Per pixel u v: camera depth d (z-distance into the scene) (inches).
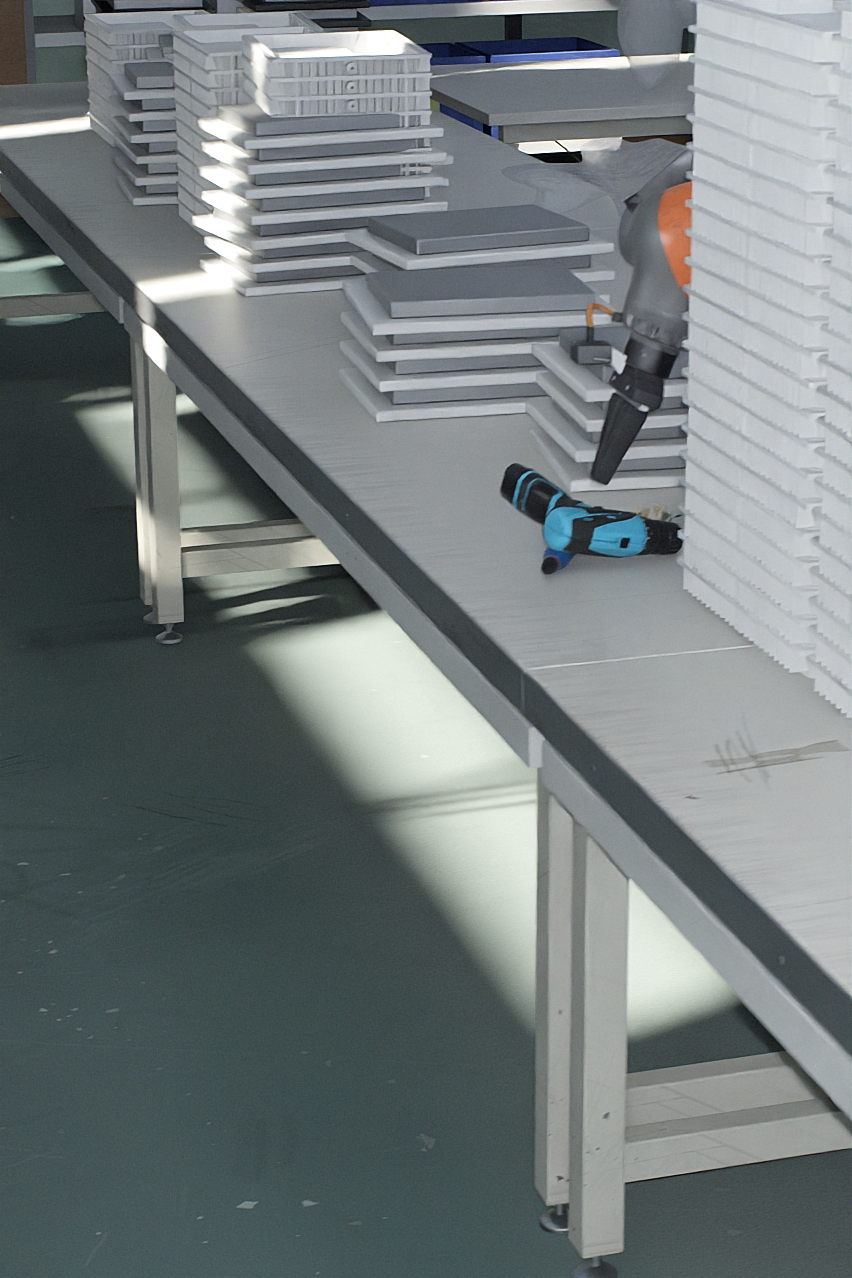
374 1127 144.17
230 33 220.90
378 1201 137.23
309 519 160.37
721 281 124.82
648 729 116.09
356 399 168.65
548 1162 132.77
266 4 269.65
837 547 115.75
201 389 185.40
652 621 129.17
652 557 138.41
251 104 201.22
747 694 119.94
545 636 127.29
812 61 113.53
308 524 160.71
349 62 195.51
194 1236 134.30
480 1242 133.60
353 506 148.26
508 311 163.78
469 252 181.16
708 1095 134.33
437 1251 132.87
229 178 198.08
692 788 109.97
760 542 123.62
